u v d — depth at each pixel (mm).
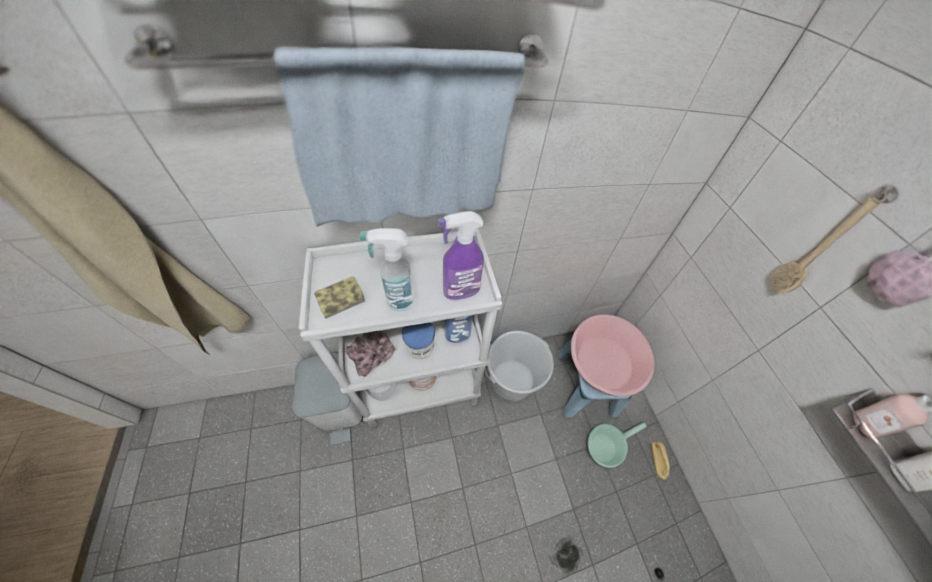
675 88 771
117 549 880
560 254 1176
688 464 1328
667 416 1436
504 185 862
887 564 669
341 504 1105
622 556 1133
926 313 593
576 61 655
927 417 565
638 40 652
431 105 535
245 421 1212
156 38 408
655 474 1346
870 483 705
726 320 1096
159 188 577
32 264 589
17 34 351
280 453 1169
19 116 414
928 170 564
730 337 1086
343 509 1096
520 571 1064
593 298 1524
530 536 1140
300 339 1107
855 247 707
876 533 692
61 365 835
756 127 899
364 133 531
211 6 412
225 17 428
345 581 964
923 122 559
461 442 1322
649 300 1480
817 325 810
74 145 471
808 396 845
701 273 1180
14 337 706
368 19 495
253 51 473
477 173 665
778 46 747
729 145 989
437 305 800
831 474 792
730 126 924
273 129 576
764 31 705
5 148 361
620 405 1389
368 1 475
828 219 757
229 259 764
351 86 472
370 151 559
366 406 1220
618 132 832
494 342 1385
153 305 639
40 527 860
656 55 689
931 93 540
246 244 747
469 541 1102
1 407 1033
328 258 833
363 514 1099
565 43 620
